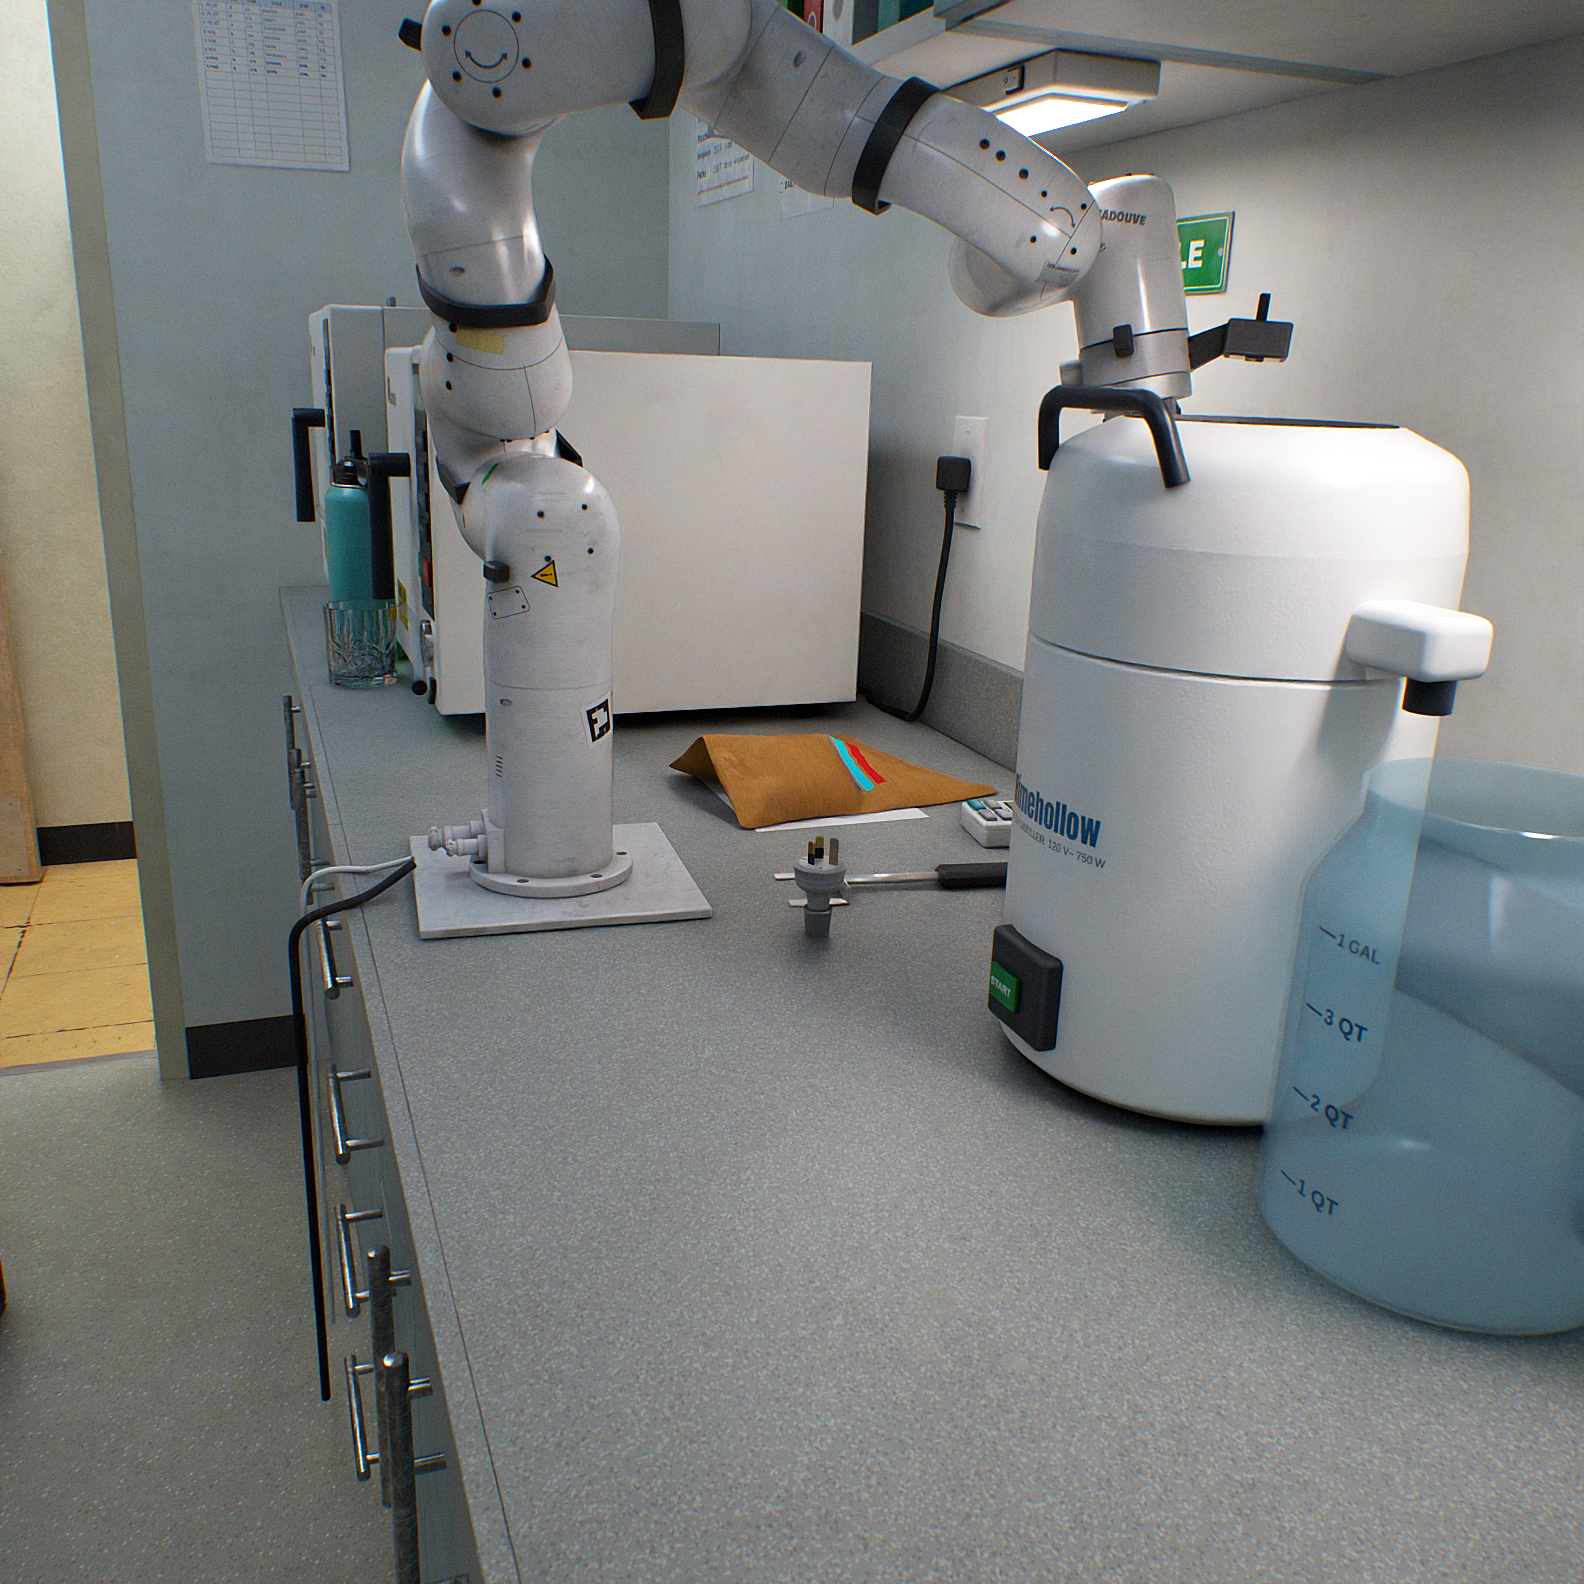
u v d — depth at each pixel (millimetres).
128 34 2141
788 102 889
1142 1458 534
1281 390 1069
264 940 2606
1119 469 699
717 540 1529
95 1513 1641
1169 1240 671
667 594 1527
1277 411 1075
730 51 831
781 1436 539
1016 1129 765
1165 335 952
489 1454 525
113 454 2293
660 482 1489
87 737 3623
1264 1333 607
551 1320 599
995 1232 672
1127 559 698
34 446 3398
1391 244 959
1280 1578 483
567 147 2405
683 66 825
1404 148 942
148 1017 2858
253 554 2412
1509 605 890
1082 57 900
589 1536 490
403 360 1525
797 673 1608
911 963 975
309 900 1693
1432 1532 504
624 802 1309
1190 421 710
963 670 1542
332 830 1204
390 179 2323
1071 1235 672
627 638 1525
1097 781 734
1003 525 1475
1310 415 1043
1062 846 761
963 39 880
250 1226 2189
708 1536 491
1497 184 876
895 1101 789
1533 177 851
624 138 2433
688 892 1068
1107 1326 608
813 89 887
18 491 3413
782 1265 641
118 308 2238
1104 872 742
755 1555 484
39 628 3513
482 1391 557
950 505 1532
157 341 2271
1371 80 956
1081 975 764
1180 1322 612
